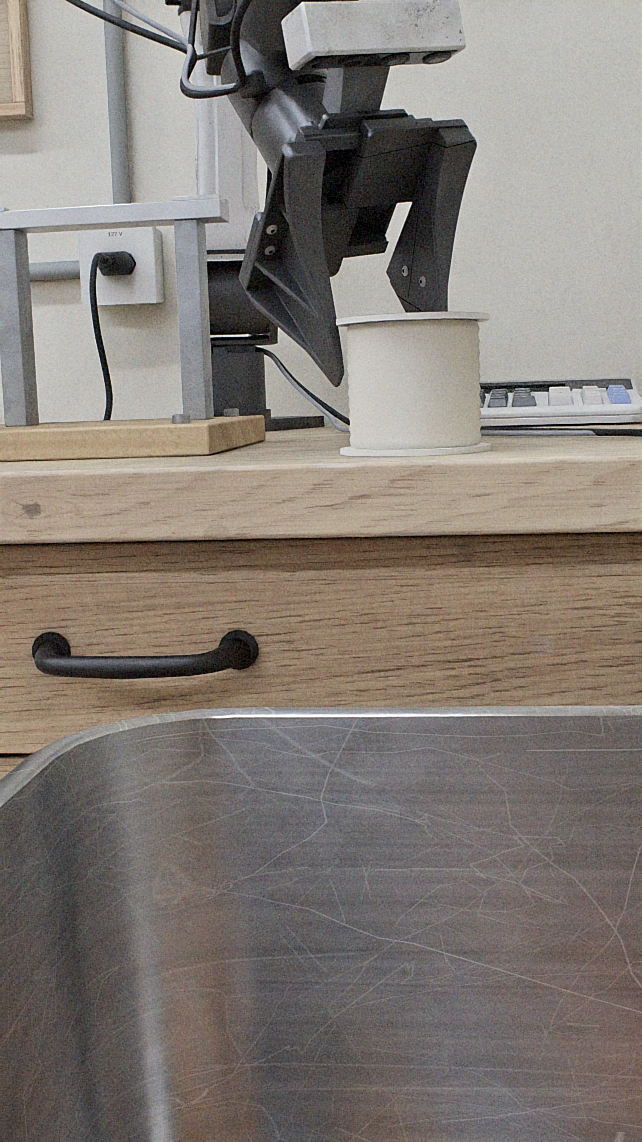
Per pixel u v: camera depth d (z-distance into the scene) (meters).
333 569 0.628
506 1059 0.293
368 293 1.201
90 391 1.247
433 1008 0.294
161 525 0.602
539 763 0.285
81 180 1.216
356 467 0.587
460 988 0.292
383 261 1.195
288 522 0.594
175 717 0.291
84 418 1.252
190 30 0.718
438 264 0.670
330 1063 0.298
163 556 0.637
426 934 0.292
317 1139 0.300
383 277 1.197
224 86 0.682
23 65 1.184
